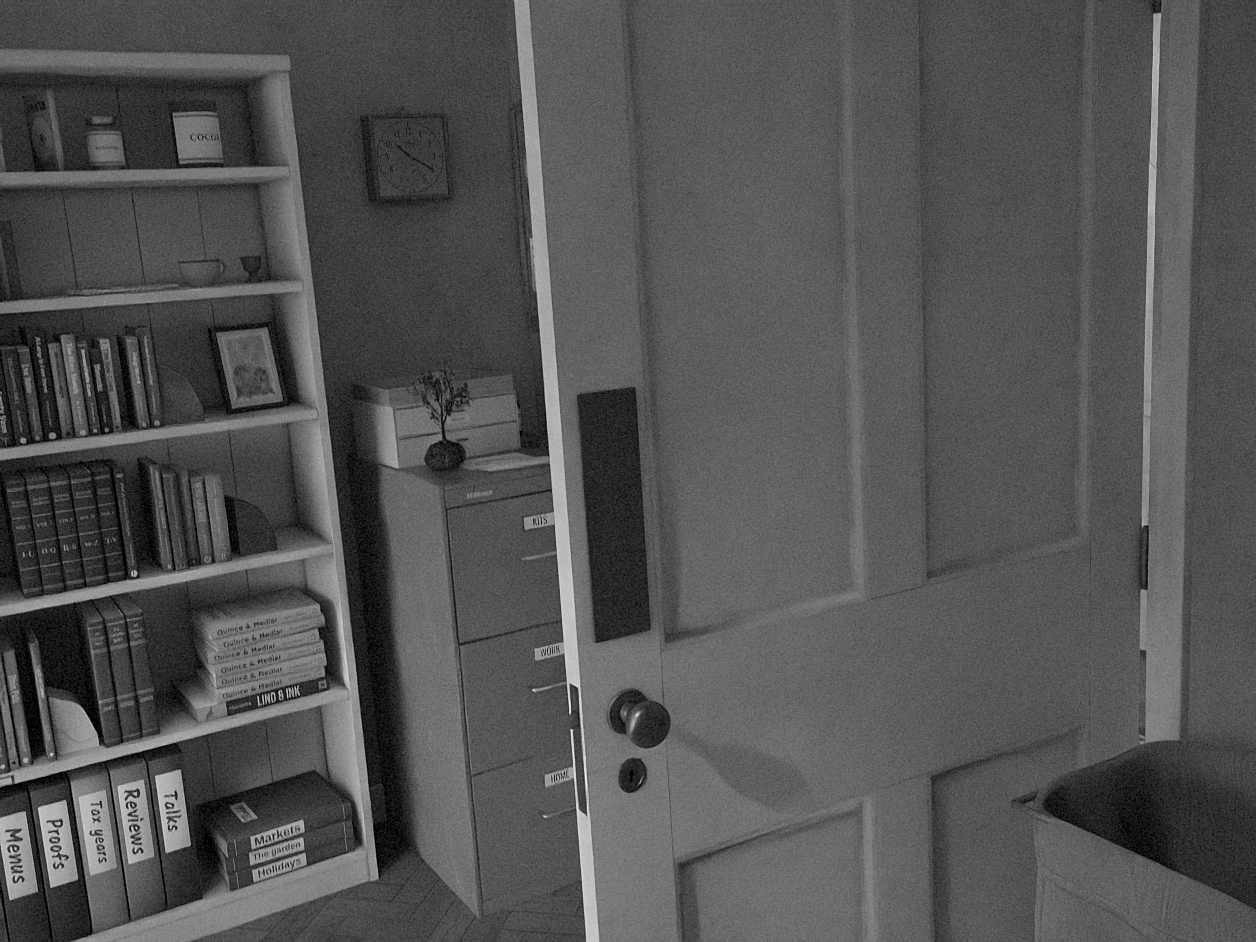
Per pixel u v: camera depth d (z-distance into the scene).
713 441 1.435
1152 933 1.385
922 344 1.557
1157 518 1.769
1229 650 1.723
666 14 1.329
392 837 3.287
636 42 1.317
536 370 3.425
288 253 2.846
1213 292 1.661
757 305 1.439
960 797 1.717
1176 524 1.741
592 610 1.373
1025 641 1.721
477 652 2.774
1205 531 1.726
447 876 3.014
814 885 1.608
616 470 1.362
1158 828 1.716
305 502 3.050
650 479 1.389
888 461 1.555
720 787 1.497
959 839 1.727
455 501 2.697
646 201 1.349
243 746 3.135
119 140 2.668
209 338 2.958
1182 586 1.750
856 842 1.633
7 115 2.684
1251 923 1.287
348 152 3.097
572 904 2.903
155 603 2.976
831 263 1.482
